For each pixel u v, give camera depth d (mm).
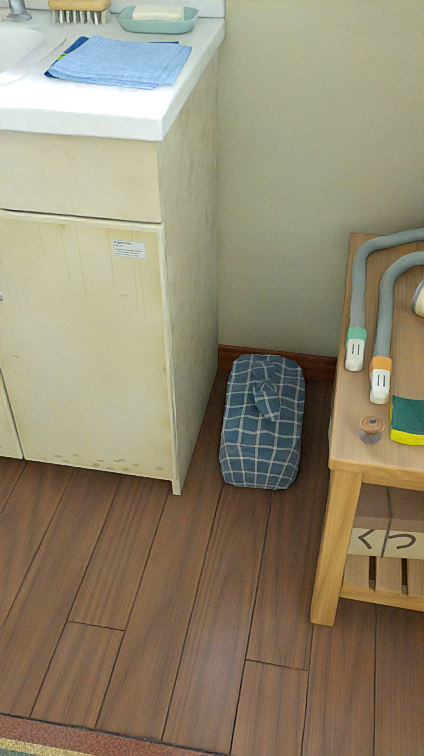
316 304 1550
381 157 1312
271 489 1425
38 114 899
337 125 1290
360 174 1341
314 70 1237
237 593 1248
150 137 889
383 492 1118
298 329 1603
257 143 1341
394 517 1081
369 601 1145
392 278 1202
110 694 1116
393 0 1146
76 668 1148
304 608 1224
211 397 1635
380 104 1252
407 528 1090
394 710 1093
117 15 1132
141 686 1125
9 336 1196
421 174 1318
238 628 1198
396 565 1136
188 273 1224
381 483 962
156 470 1349
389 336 1082
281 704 1101
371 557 1301
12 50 1159
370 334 1119
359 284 1186
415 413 945
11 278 1113
